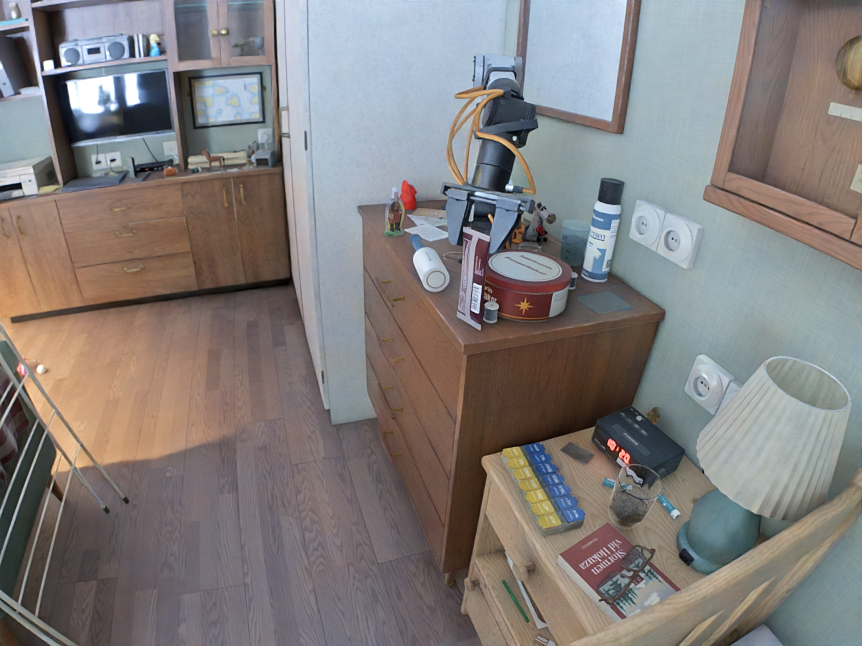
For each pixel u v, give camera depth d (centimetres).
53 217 215.1
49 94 200.6
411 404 117.2
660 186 86.1
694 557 64.2
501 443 91.9
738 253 71.5
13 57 190.1
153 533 132.5
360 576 126.6
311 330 184.6
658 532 71.0
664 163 83.9
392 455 133.0
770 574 45.4
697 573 63.7
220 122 258.1
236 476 156.4
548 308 81.3
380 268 127.4
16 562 95.4
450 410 89.1
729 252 73.3
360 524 142.7
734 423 54.0
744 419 52.6
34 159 219.5
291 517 143.3
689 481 80.5
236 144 268.2
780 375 57.4
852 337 54.0
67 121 218.7
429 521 115.8
